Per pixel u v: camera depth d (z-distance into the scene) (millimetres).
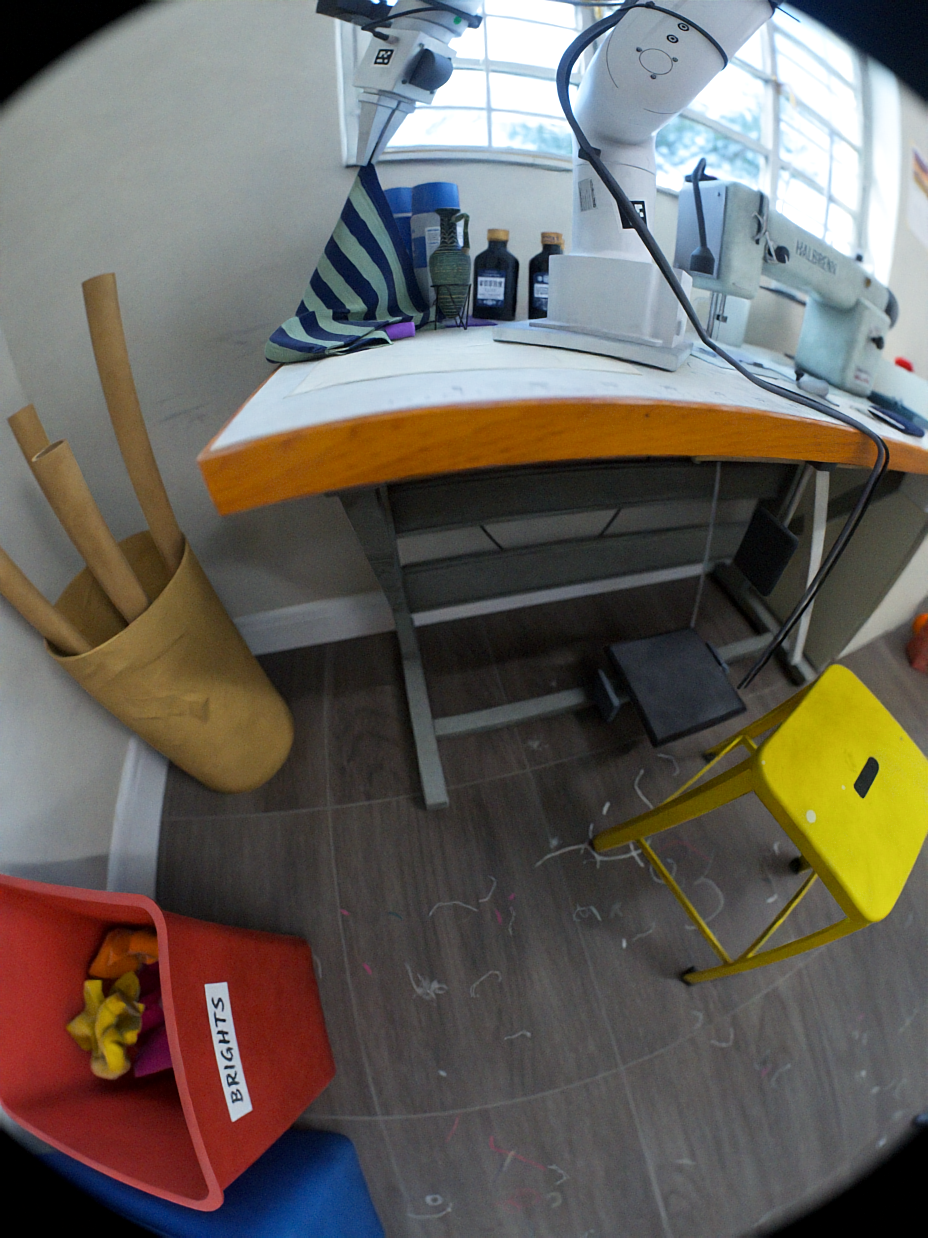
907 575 616
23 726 397
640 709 746
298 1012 391
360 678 988
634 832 555
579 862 668
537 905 616
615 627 1074
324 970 526
